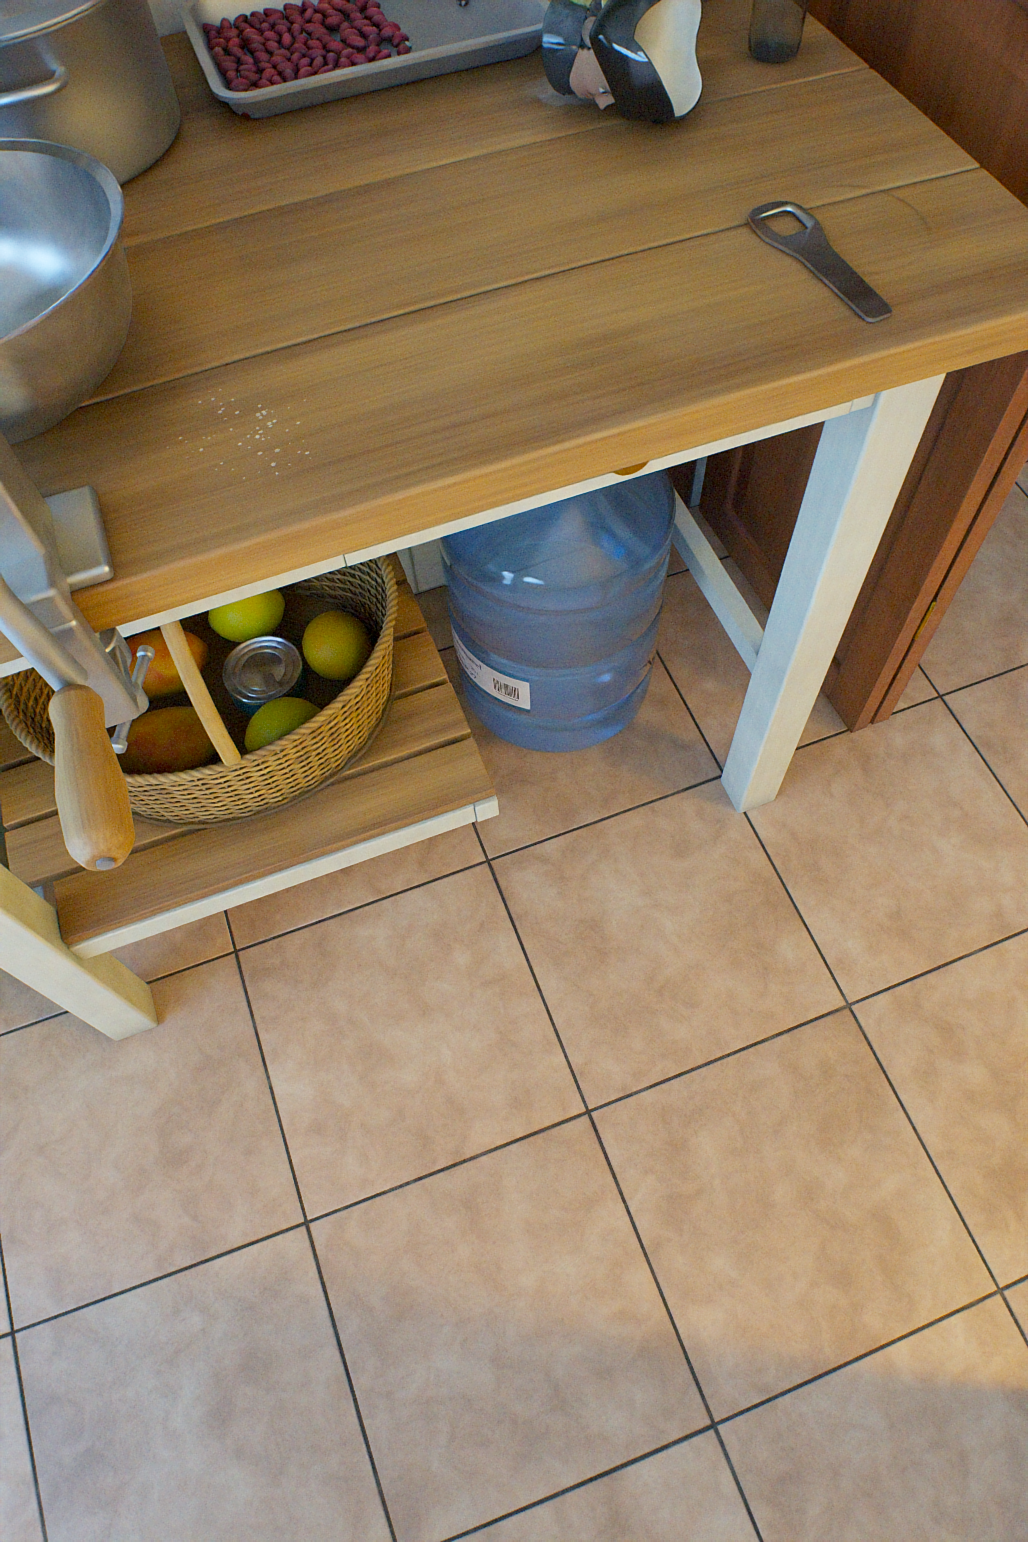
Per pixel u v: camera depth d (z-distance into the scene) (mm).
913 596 1097
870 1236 1064
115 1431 998
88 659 508
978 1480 951
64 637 489
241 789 964
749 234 619
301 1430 996
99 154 643
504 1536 946
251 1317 1048
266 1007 1210
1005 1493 944
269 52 741
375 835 1027
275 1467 980
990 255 603
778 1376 1004
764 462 1302
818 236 610
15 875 1008
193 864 1007
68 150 528
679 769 1345
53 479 538
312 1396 1010
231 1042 1191
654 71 625
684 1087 1148
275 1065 1176
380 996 1212
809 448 1187
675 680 1413
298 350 580
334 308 597
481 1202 1096
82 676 487
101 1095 1165
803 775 1334
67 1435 997
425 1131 1135
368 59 728
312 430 548
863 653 1242
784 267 602
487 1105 1146
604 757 1358
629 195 643
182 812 990
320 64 723
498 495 549
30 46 574
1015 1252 1049
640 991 1203
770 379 554
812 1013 1183
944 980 1195
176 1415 1005
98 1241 1088
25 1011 1217
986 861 1266
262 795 994
